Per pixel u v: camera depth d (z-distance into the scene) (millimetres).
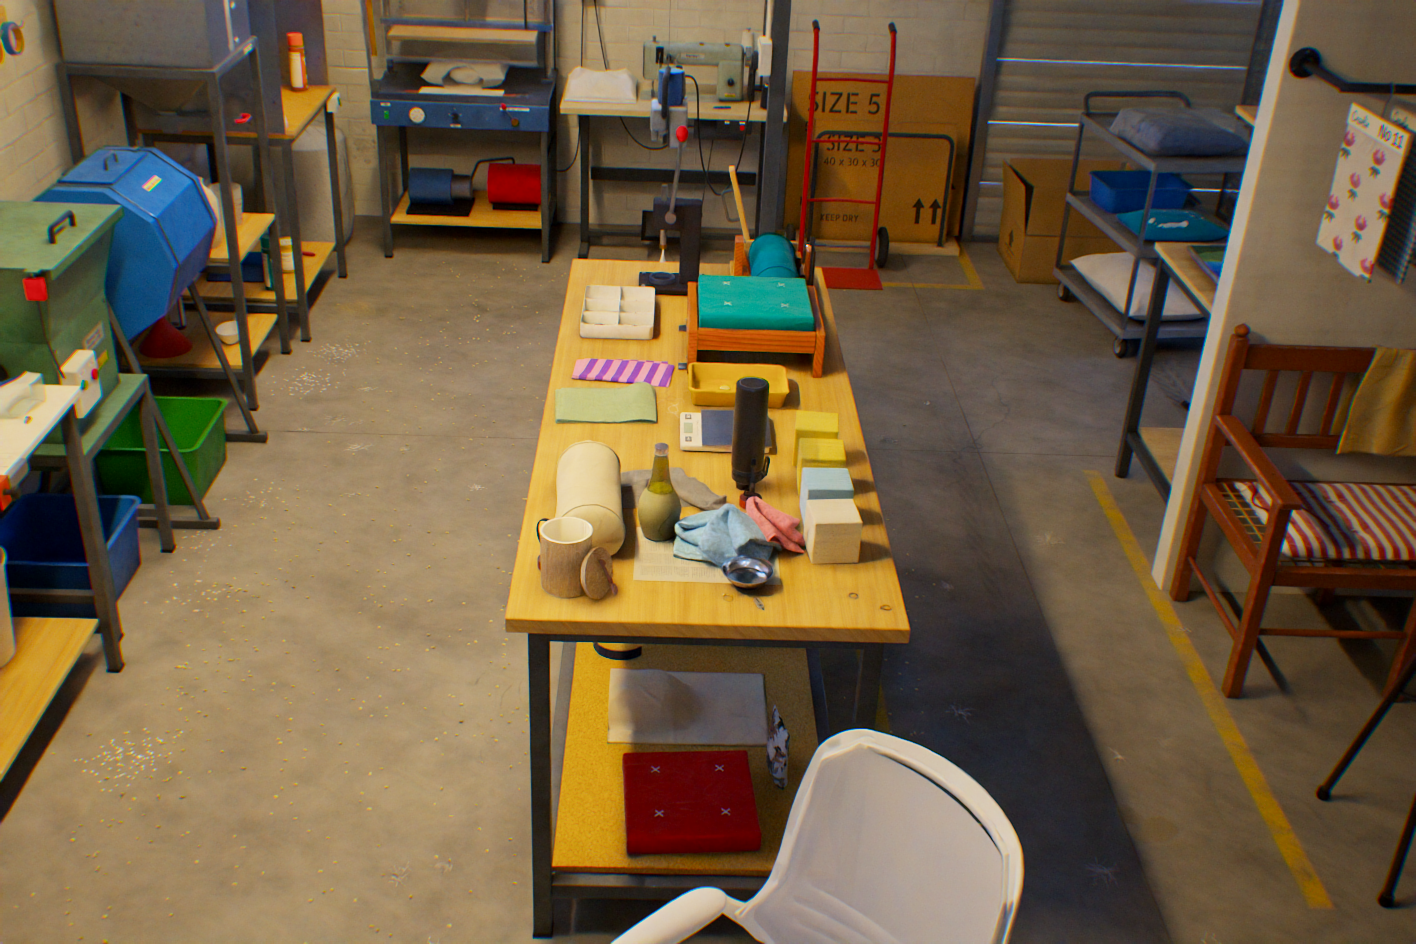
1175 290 6229
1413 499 4183
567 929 3234
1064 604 4488
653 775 3352
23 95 4671
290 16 6133
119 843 3418
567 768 3445
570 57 7093
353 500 4880
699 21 7016
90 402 3889
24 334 3715
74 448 3657
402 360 5898
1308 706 4076
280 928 3206
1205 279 4571
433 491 4955
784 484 3271
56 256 3657
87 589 4120
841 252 7264
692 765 3388
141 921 3209
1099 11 6969
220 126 4918
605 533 2913
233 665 4044
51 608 4155
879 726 3917
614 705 3569
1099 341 6371
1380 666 4263
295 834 3466
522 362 5929
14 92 4607
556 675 4061
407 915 3253
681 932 2410
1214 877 3462
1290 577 3898
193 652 4091
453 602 4363
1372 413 4216
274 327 6143
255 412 5431
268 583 4415
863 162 7144
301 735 3789
